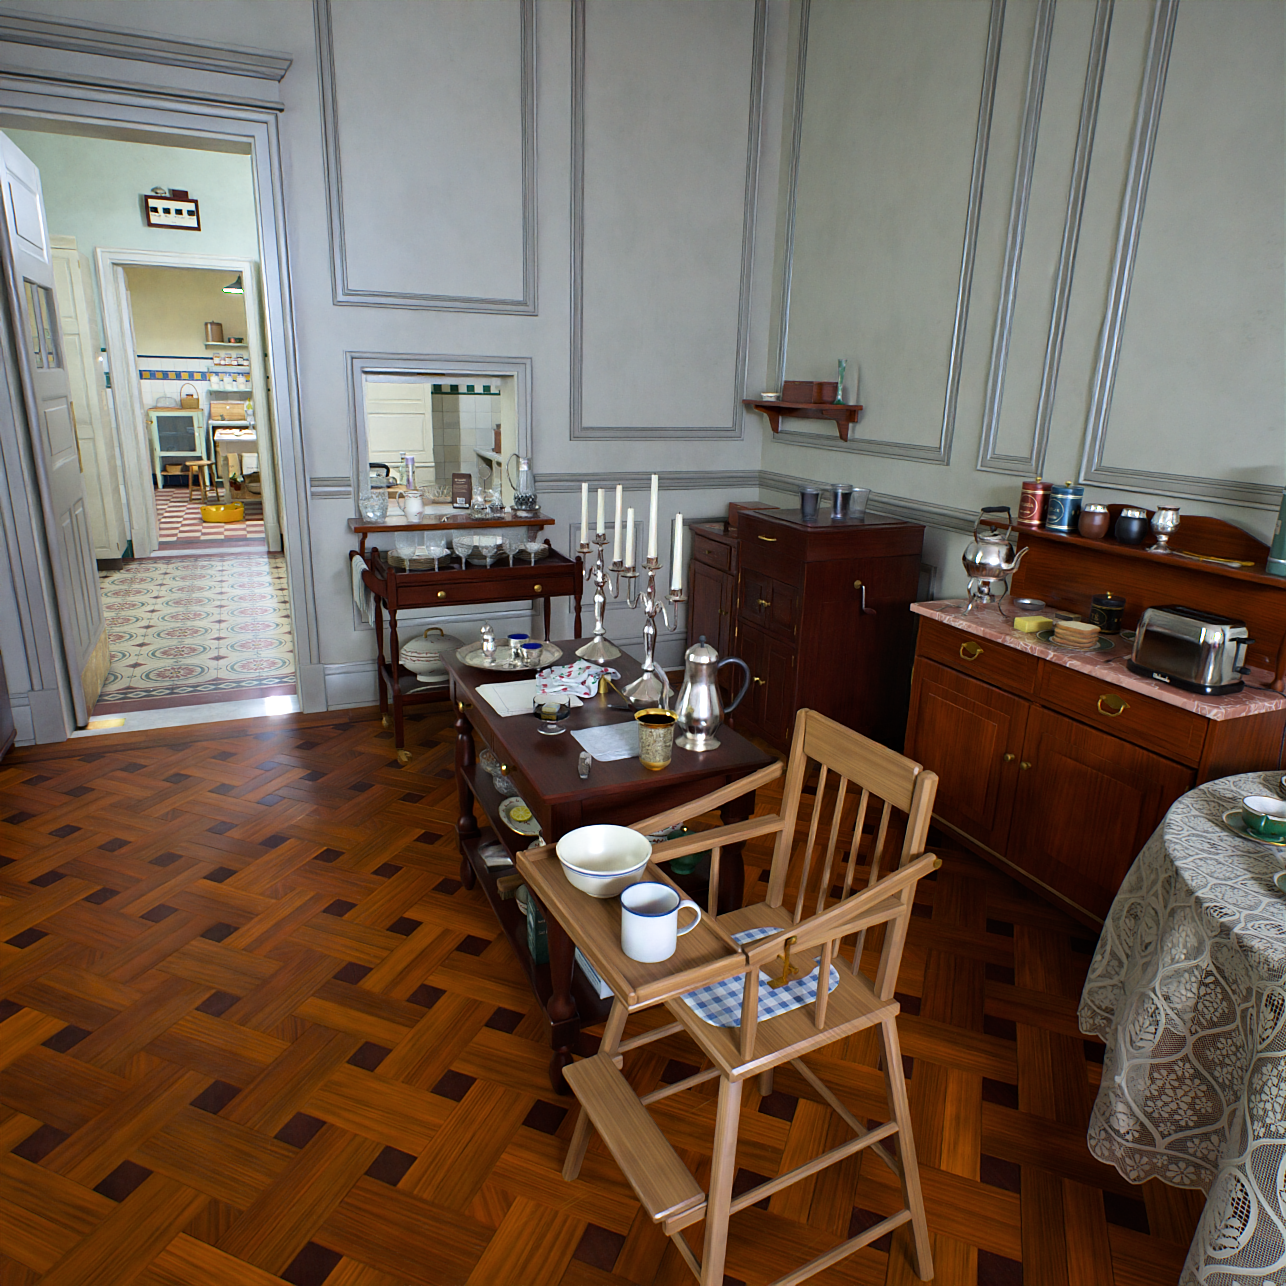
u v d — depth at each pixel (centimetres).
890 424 381.3
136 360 793.2
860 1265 161.5
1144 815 230.9
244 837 302.8
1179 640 222.7
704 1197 136.7
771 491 472.0
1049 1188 178.2
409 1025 217.8
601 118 399.2
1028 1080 205.9
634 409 442.3
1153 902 162.6
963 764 288.9
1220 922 138.8
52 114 322.2
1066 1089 203.5
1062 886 257.9
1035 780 262.7
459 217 386.4
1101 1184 179.4
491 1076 202.7
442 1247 162.7
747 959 123.2
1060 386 301.2
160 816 315.3
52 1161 178.0
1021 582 315.6
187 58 329.4
